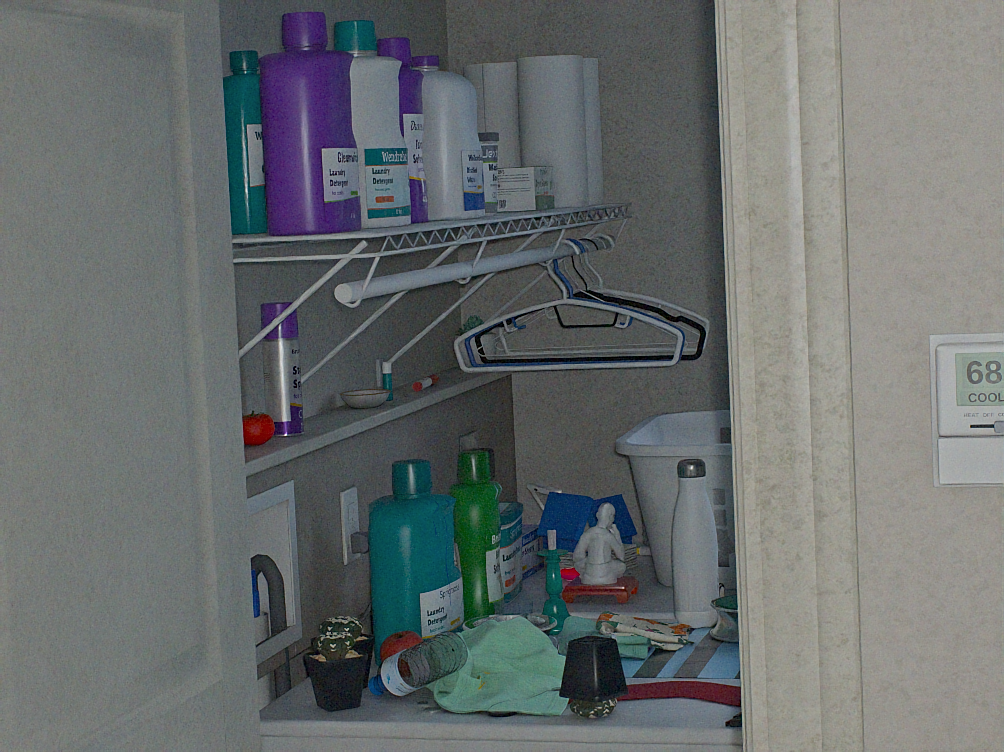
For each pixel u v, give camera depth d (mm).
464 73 4325
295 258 2848
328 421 3538
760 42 1616
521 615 3335
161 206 2545
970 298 1608
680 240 4390
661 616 3554
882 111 1611
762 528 1653
